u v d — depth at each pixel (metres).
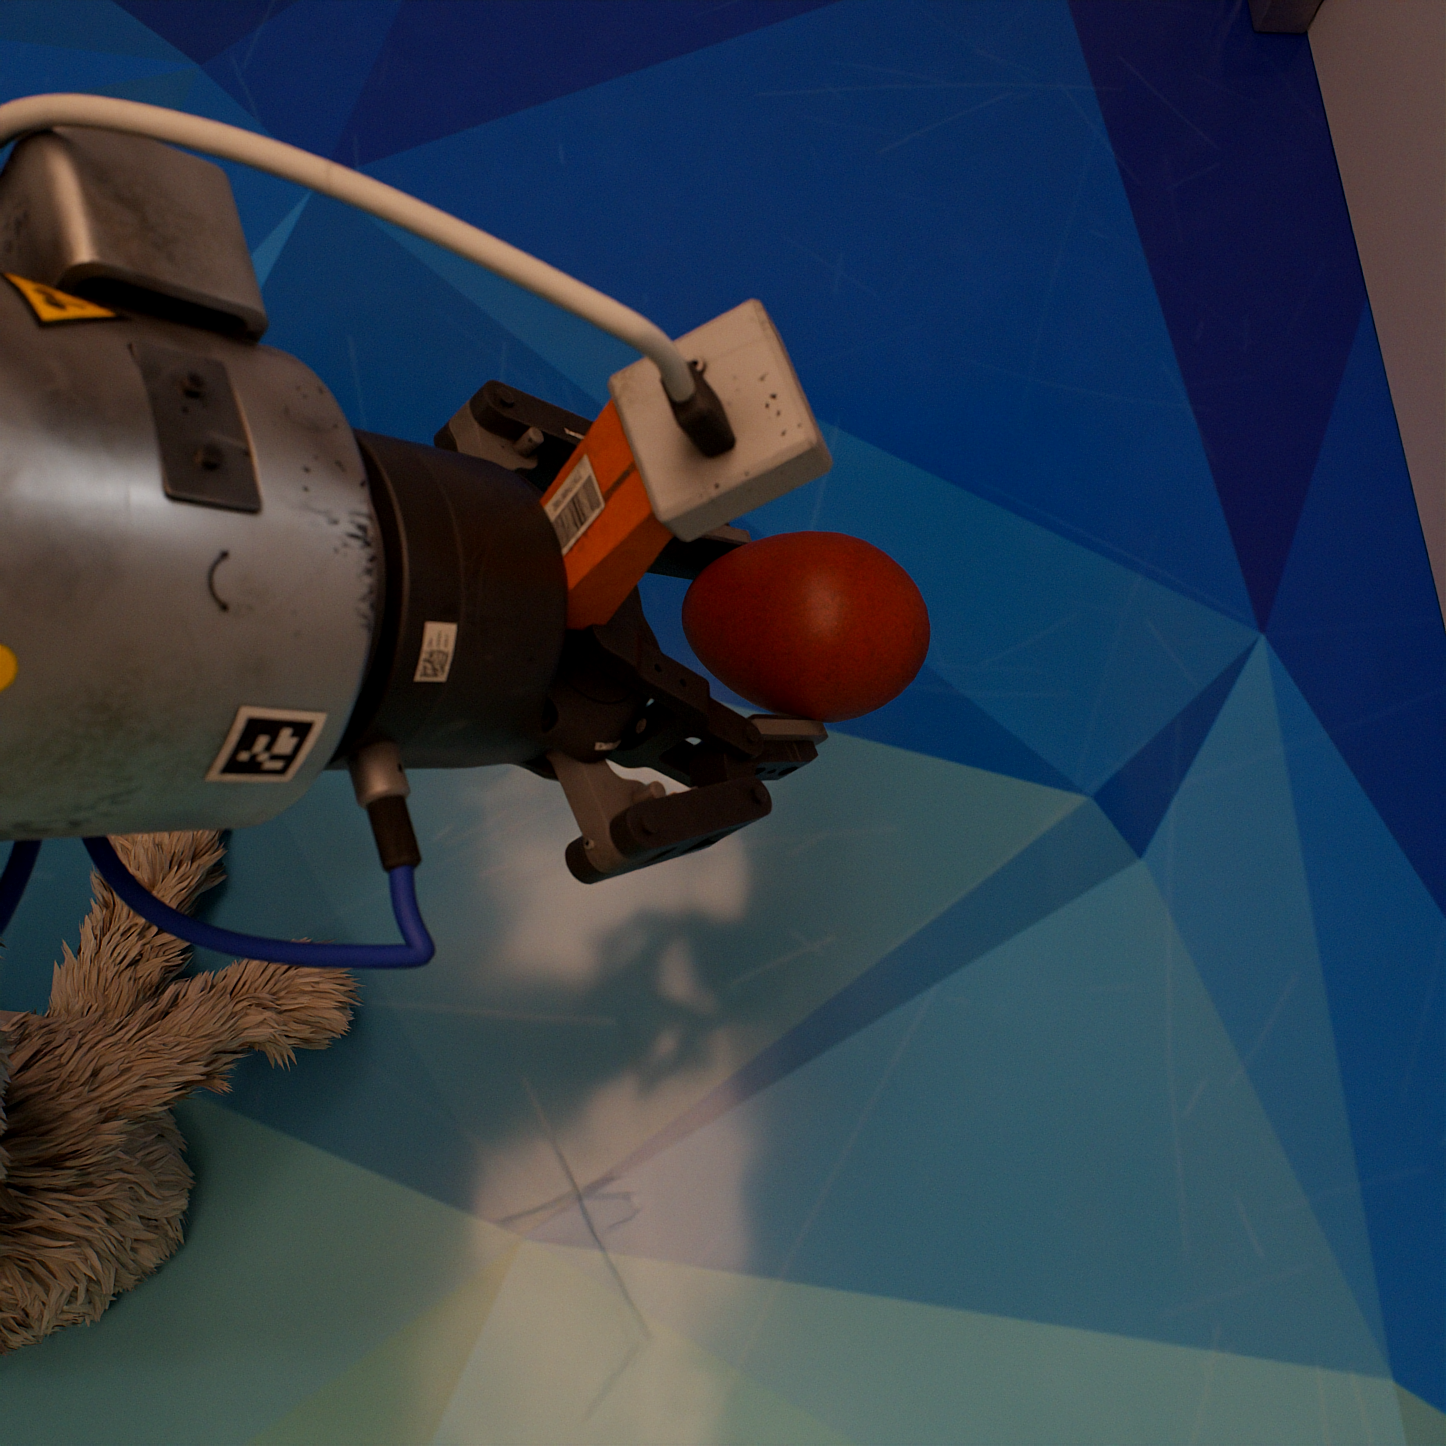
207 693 0.197
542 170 0.773
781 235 0.758
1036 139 0.794
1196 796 0.621
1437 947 0.594
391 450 0.247
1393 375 0.720
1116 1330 0.526
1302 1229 0.543
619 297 0.736
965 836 0.610
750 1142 0.552
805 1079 0.563
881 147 0.788
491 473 0.267
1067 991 0.582
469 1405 0.509
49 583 0.173
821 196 0.771
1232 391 0.720
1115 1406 0.515
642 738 0.327
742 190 0.771
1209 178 0.785
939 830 0.611
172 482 0.186
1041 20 0.837
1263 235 0.768
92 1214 0.441
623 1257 0.532
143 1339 0.515
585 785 0.291
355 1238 0.532
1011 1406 0.514
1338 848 0.613
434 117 0.788
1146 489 0.692
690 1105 0.557
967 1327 0.525
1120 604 0.663
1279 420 0.713
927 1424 0.510
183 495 0.187
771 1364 0.517
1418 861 0.611
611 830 0.287
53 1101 0.412
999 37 0.830
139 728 0.192
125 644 0.183
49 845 0.596
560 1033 0.568
